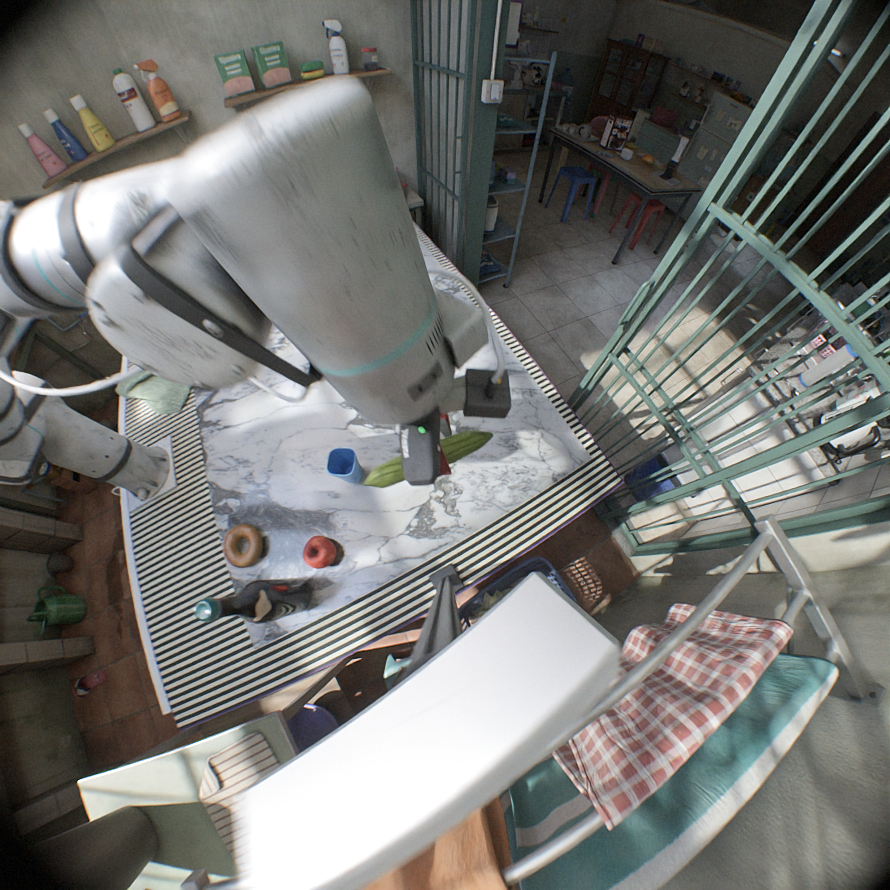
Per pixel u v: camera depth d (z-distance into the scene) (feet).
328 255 0.356
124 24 1.532
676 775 0.981
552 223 8.962
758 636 1.101
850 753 0.708
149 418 2.437
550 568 3.959
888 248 8.300
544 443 2.592
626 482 5.358
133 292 0.325
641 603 3.805
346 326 0.459
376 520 2.242
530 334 6.770
